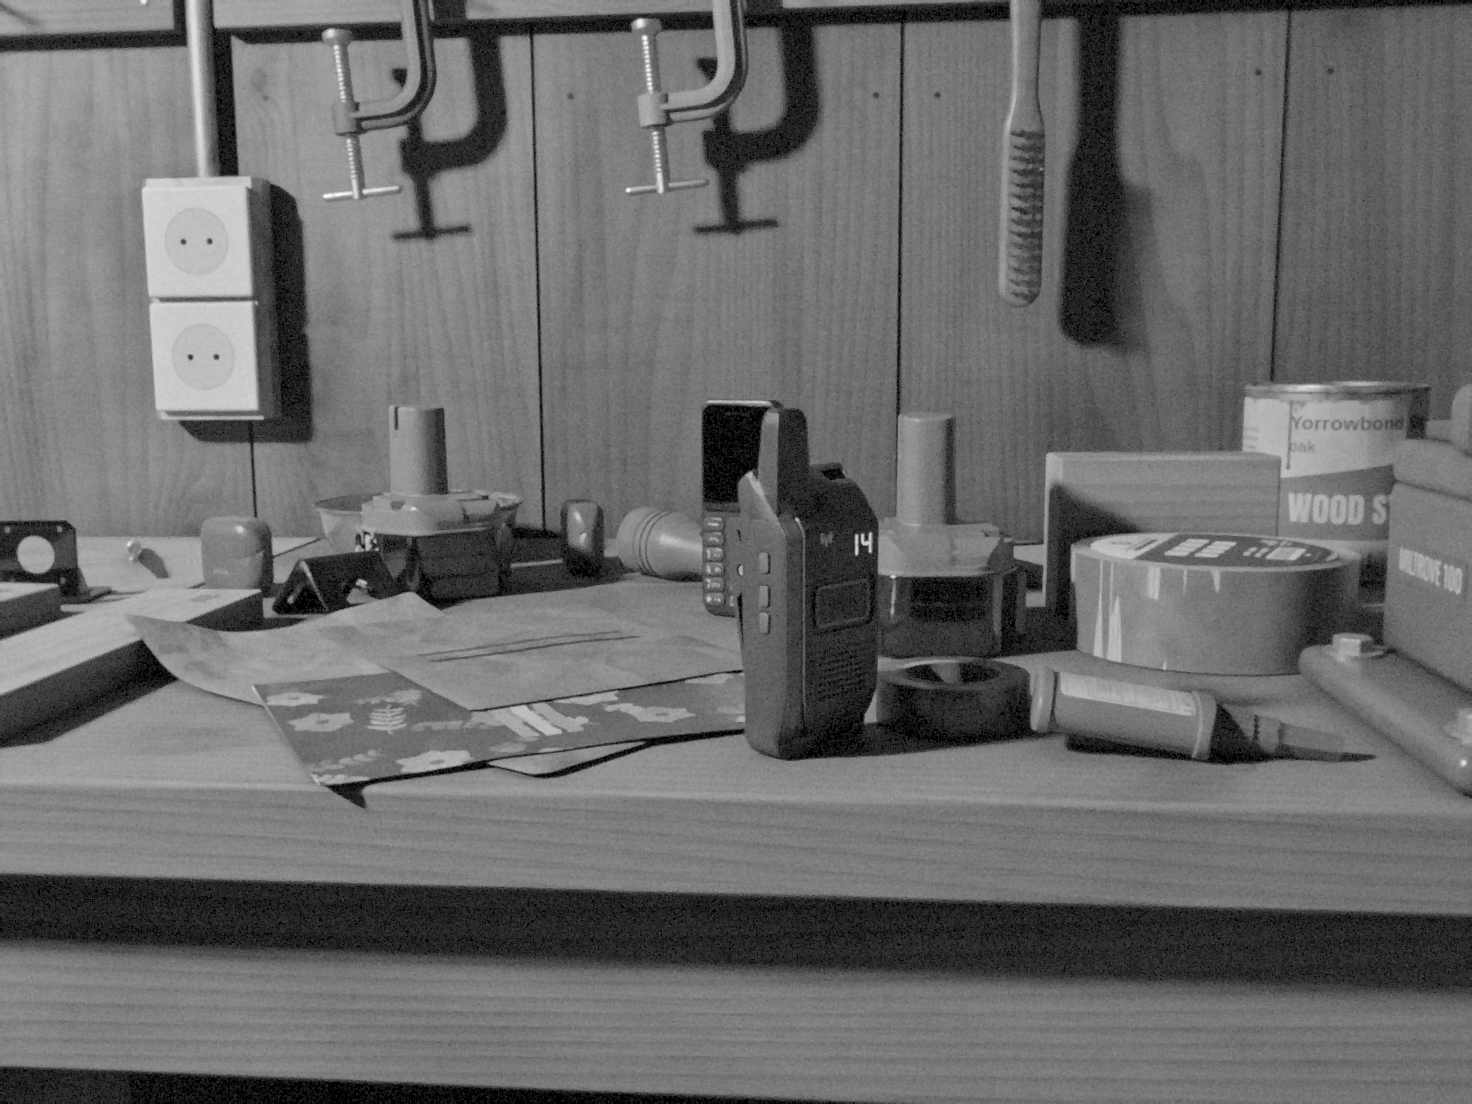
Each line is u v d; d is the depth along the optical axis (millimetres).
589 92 1110
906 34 1081
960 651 704
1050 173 1085
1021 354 1107
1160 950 520
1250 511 799
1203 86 1065
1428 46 1045
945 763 535
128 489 1196
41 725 602
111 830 527
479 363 1151
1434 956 510
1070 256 1092
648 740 562
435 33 1116
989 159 1088
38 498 1205
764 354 1126
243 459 1182
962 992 529
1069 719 533
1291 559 688
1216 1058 523
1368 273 1072
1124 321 1095
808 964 534
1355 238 1070
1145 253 1087
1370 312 1076
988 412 1115
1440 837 479
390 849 517
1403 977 512
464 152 1127
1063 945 523
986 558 699
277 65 1132
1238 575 659
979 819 494
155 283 1127
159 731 590
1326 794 494
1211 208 1077
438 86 1122
